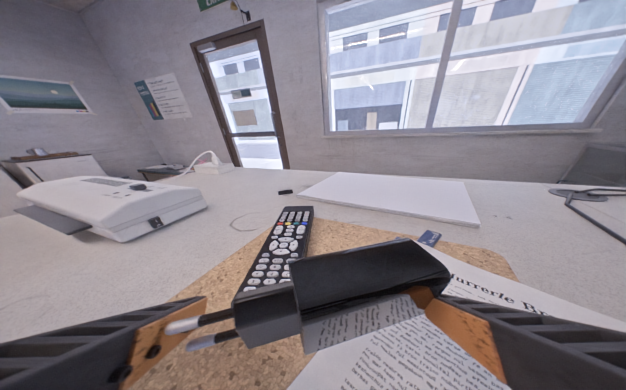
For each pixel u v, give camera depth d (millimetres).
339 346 120
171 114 2389
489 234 231
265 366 113
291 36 1433
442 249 206
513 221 257
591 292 151
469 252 199
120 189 298
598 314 133
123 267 206
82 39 2131
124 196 264
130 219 244
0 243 267
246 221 294
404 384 102
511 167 1354
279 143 2023
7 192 1608
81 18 2102
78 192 296
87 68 2196
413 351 116
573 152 1191
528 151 1271
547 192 345
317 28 1346
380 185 408
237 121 2099
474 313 54
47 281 191
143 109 2550
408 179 439
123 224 239
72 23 2053
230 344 125
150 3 1713
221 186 483
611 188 349
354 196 354
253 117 1991
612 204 289
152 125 2664
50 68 1974
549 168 1277
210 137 2352
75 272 202
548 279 164
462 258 191
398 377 104
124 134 2574
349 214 300
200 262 208
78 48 2115
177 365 115
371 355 115
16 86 1819
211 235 260
